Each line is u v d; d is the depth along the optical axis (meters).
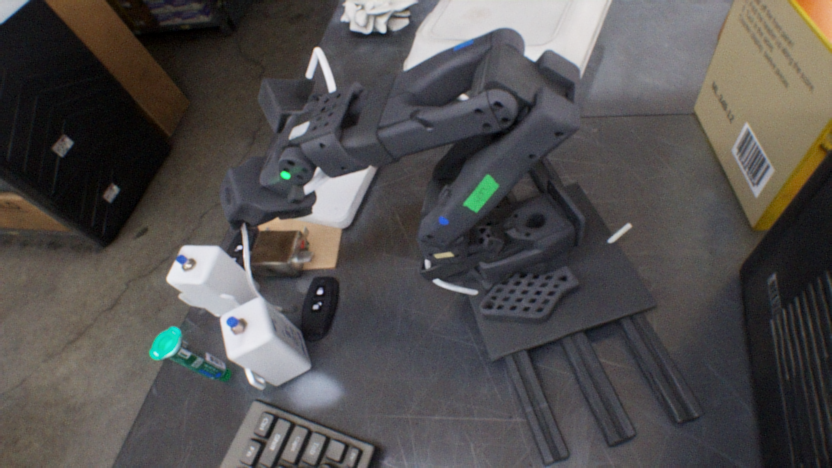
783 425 0.297
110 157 2.031
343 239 0.520
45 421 1.629
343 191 0.527
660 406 0.357
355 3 0.731
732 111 0.432
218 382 0.453
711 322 0.383
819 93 0.317
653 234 0.440
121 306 1.855
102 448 1.522
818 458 0.255
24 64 1.642
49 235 2.077
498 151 0.243
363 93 0.284
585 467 0.345
